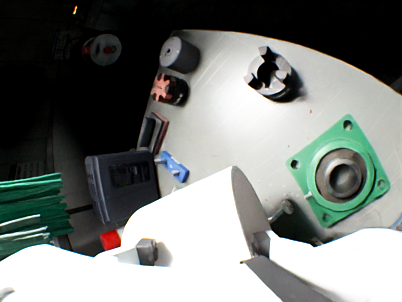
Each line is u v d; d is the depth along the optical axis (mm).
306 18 727
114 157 329
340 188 157
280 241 82
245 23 1024
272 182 239
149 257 88
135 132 1285
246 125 256
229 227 86
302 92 192
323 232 190
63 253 51
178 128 355
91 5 1439
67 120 988
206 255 86
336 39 648
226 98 272
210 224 92
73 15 1500
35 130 694
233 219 87
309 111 191
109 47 524
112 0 1623
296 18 772
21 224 132
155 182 416
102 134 1034
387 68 472
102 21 1789
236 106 262
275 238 87
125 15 1994
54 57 1783
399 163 113
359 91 140
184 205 115
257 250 91
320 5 623
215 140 297
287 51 192
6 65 1052
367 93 132
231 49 249
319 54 163
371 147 132
